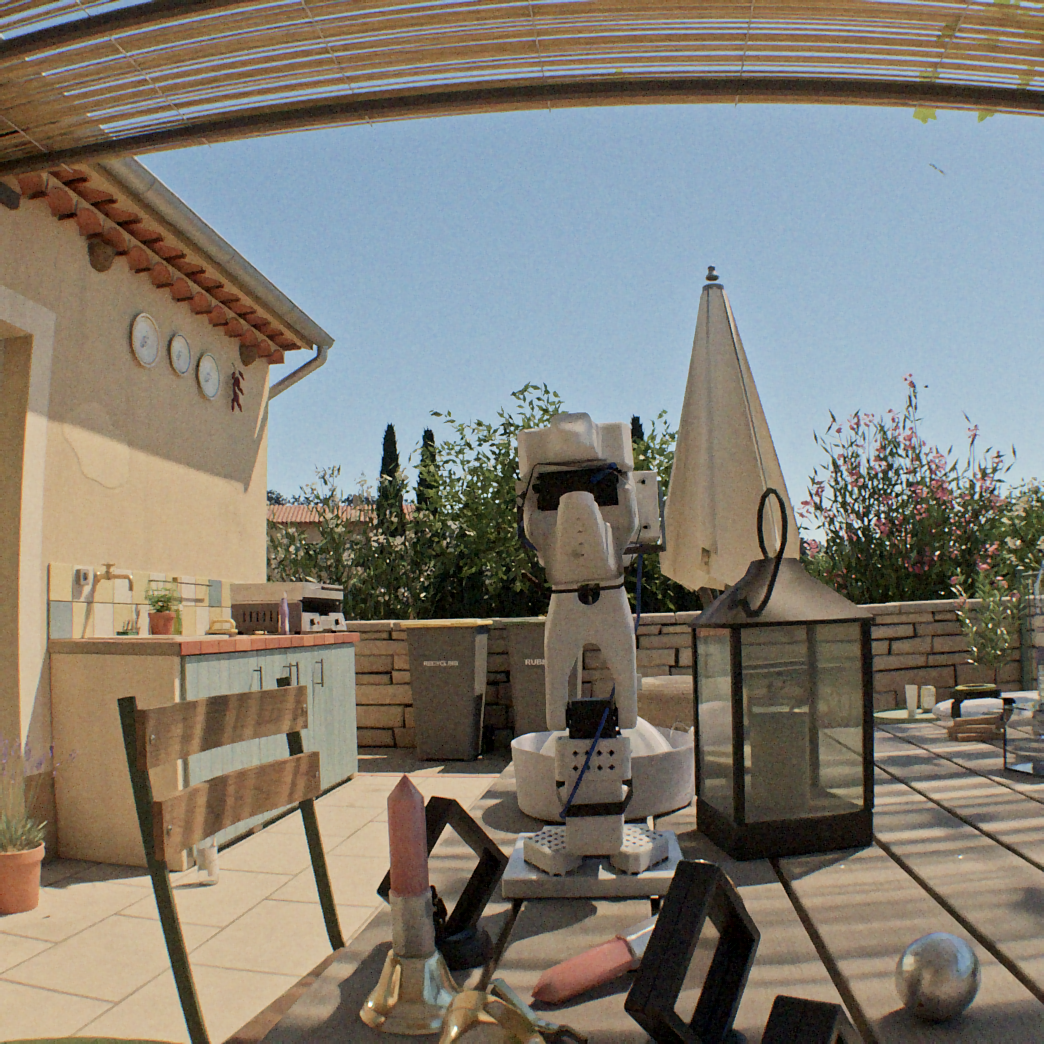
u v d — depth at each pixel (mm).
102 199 3268
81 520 3423
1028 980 387
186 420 4376
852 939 476
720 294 3839
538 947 500
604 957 431
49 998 1807
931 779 918
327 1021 394
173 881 2884
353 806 4273
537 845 624
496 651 6344
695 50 2317
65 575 3278
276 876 3013
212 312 4452
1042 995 368
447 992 402
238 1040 884
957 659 5950
